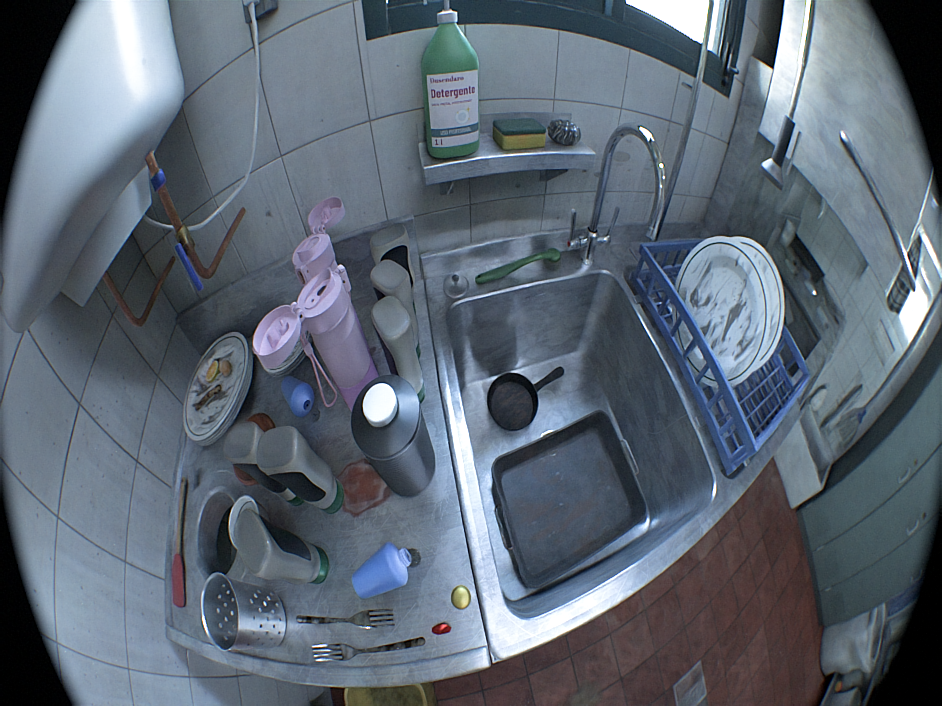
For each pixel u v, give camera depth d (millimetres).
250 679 434
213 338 601
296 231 551
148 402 377
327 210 447
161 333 448
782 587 744
